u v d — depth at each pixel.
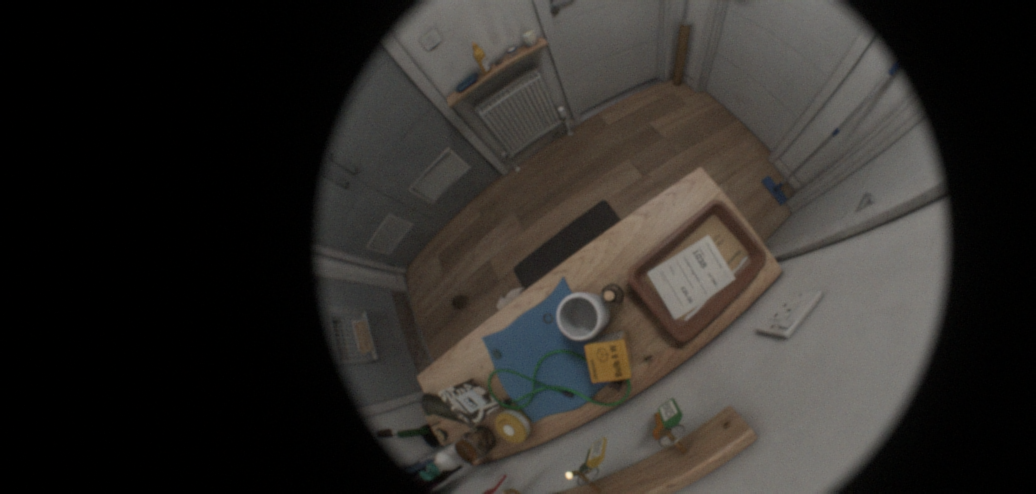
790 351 0.200
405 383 0.854
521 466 0.277
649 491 0.115
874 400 0.066
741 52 1.116
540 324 0.423
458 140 1.048
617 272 0.444
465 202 1.485
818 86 0.830
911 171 0.271
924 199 0.118
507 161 1.483
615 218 1.438
